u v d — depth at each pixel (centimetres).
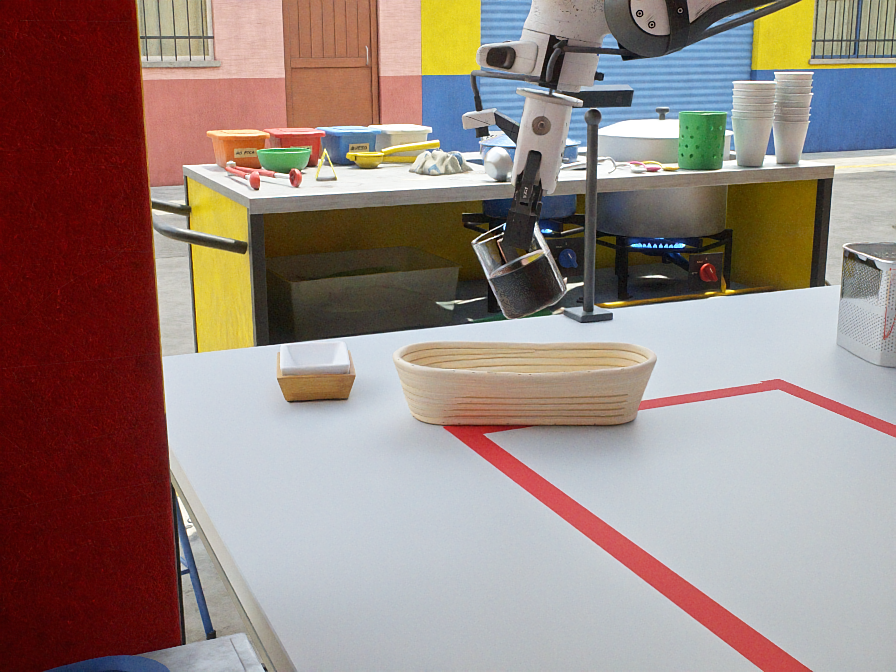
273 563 98.5
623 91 177.3
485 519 107.4
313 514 108.8
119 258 65.9
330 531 104.9
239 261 221.3
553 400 131.2
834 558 98.9
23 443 66.1
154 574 71.0
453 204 292.3
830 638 85.6
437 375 129.8
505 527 105.6
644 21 111.1
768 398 143.5
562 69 121.5
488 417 133.3
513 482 116.5
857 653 83.5
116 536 69.5
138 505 69.6
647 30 111.5
